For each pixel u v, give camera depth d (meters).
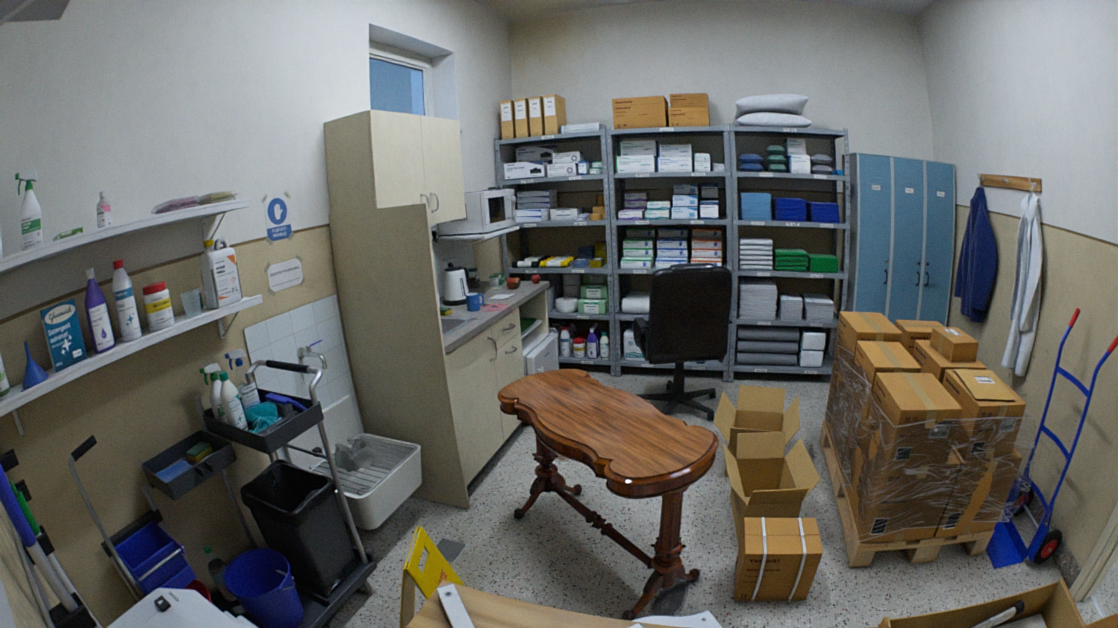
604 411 1.869
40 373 0.748
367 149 2.040
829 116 3.299
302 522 1.453
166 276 1.357
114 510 1.055
